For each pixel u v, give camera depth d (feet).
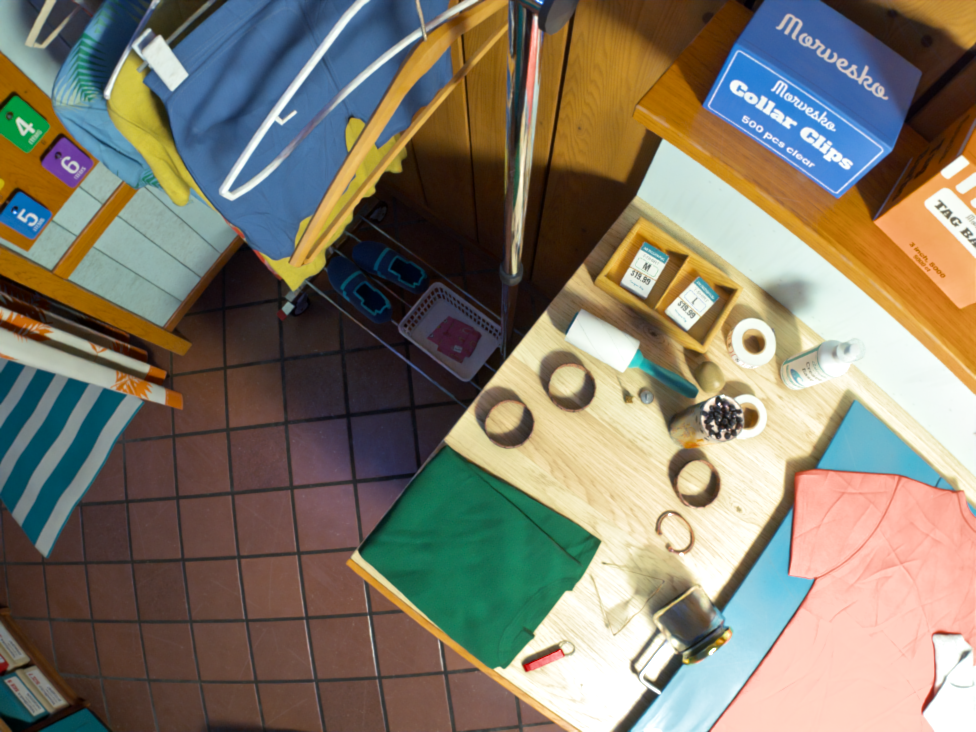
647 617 2.713
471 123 3.784
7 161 2.805
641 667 2.668
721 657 2.604
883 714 2.502
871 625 2.595
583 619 2.716
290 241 2.655
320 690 5.377
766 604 2.647
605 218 3.726
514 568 2.740
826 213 1.533
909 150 1.577
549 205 4.107
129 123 1.736
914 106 1.561
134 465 5.786
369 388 5.918
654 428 2.877
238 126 1.875
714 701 2.564
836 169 1.446
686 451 2.855
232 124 1.847
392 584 2.695
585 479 2.837
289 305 5.792
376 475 5.764
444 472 2.806
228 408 5.894
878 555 2.661
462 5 1.739
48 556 5.577
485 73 3.141
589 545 2.759
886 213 1.457
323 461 5.791
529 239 4.907
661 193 2.919
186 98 1.598
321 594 5.555
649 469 2.842
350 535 5.660
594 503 2.816
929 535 2.671
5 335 3.053
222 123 1.811
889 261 1.508
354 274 5.421
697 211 2.834
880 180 1.555
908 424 2.863
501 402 2.846
